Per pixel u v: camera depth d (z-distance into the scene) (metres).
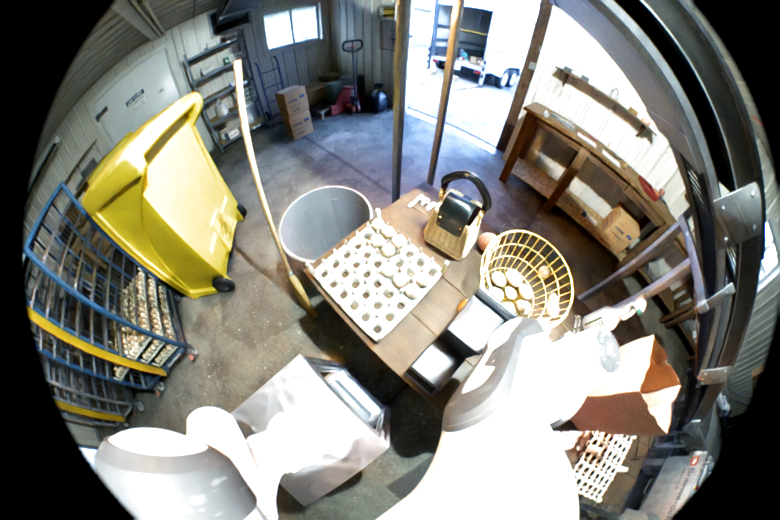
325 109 2.843
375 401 0.960
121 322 0.404
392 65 2.524
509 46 3.843
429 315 0.628
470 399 0.124
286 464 0.254
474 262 0.734
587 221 1.730
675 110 0.106
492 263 0.735
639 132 0.943
